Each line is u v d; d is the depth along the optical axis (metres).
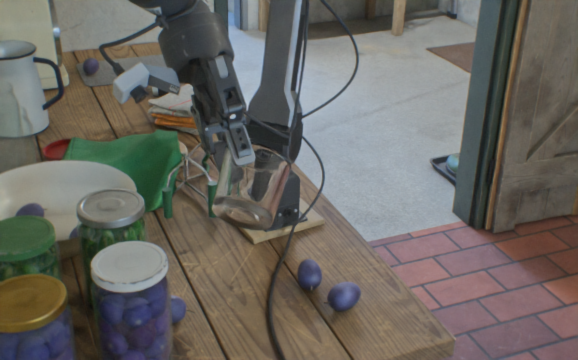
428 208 3.032
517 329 2.383
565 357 2.276
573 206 2.973
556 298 2.528
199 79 0.813
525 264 2.698
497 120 2.715
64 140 1.455
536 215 2.929
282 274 1.094
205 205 1.265
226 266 1.110
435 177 3.266
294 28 1.128
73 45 2.038
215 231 1.194
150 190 1.273
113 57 1.901
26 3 1.629
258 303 1.034
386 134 3.648
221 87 0.755
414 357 0.964
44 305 0.791
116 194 0.998
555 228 2.916
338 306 1.004
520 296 2.533
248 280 1.080
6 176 1.206
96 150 1.376
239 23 5.058
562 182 2.860
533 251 2.773
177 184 1.327
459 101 4.030
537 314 2.451
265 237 1.168
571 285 2.594
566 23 2.597
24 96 1.448
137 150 1.334
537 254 2.756
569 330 2.386
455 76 4.361
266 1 4.969
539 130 2.757
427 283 2.585
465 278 2.616
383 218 2.957
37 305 0.791
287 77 1.140
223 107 0.751
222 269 1.103
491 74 2.653
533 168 2.786
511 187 2.791
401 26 4.996
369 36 5.000
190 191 1.306
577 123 2.764
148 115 1.589
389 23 5.264
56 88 1.712
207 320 1.009
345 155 3.440
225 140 0.852
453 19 5.365
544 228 2.915
